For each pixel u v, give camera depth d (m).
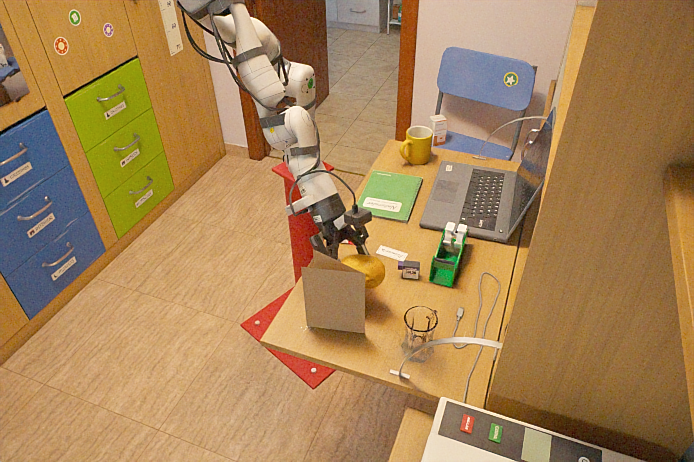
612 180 0.612
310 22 3.168
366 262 1.097
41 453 1.713
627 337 0.744
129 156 2.364
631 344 0.749
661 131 0.559
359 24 4.669
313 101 1.473
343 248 1.334
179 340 2.059
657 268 0.660
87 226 2.223
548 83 2.199
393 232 1.380
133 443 1.734
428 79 2.383
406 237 1.363
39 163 1.935
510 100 2.156
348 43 4.478
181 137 2.685
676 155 0.569
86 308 2.197
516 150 2.435
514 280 1.237
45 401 1.860
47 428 1.780
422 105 2.472
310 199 1.059
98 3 2.022
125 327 2.115
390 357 1.074
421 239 1.356
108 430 1.771
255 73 1.063
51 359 2.000
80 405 1.846
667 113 0.546
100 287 2.290
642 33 0.511
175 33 2.468
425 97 2.442
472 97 2.238
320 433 1.750
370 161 3.037
